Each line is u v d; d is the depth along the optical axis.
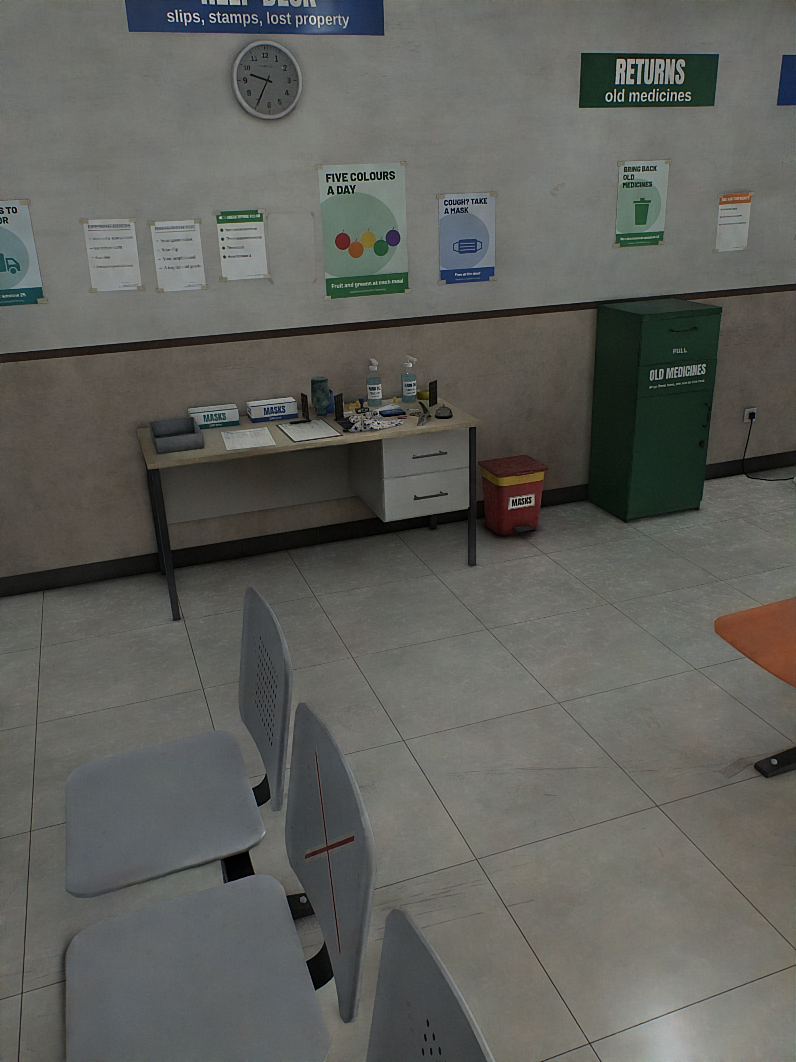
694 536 4.526
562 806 2.636
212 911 1.733
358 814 1.380
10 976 2.133
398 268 4.231
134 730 3.081
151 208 3.774
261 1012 1.522
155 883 2.401
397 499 4.006
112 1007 1.553
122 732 3.072
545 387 4.733
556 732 2.985
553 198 4.377
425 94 3.995
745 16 4.388
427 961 1.123
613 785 2.718
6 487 3.968
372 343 4.318
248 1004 1.540
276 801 1.876
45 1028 1.997
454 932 2.211
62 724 3.131
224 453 3.646
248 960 1.627
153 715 3.164
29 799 2.751
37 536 4.091
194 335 4.017
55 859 2.501
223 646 3.619
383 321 4.298
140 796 2.083
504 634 3.632
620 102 4.321
